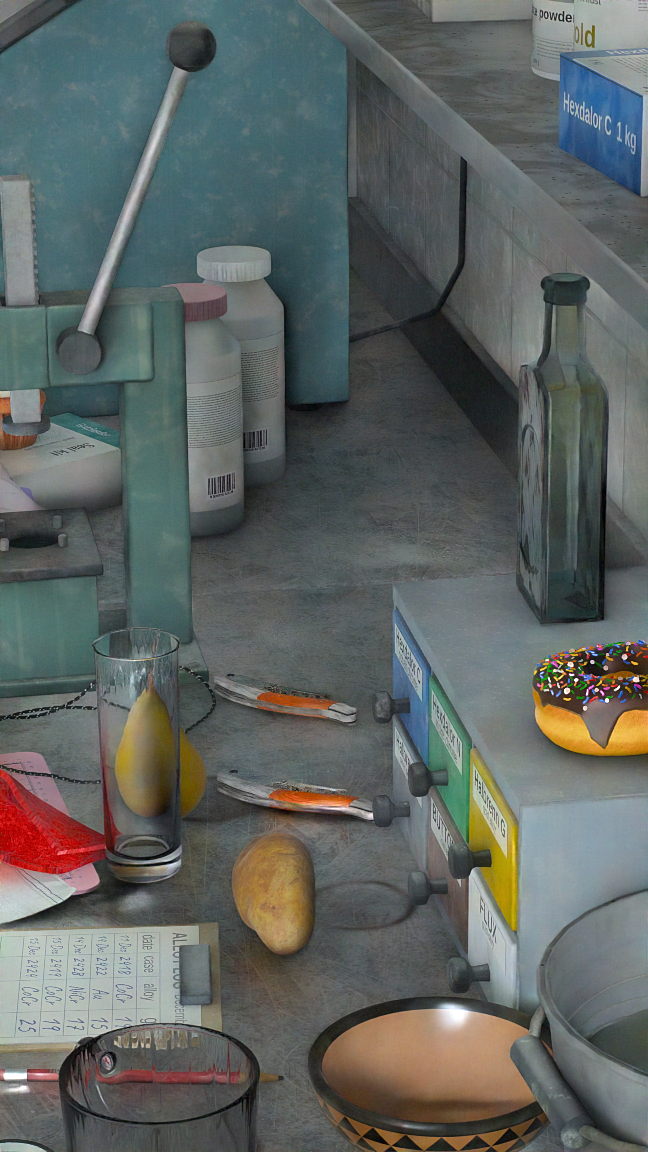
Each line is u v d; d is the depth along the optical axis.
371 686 2.296
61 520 2.339
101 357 2.249
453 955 1.871
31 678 2.285
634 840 1.688
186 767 2.034
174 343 2.259
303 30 2.832
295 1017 1.797
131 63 2.814
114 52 2.807
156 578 2.323
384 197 3.377
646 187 1.402
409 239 3.250
